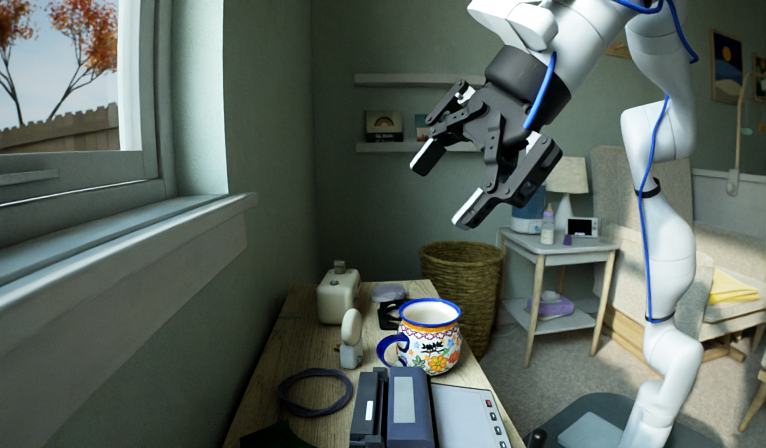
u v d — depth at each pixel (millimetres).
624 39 1577
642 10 200
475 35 1563
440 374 510
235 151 533
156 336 285
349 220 1737
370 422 290
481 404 351
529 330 1408
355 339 528
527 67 239
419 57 1580
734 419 865
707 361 1221
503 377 1403
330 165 1675
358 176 1693
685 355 456
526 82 242
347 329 511
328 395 469
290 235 994
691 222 1515
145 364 261
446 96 334
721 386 1053
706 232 1442
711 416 918
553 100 246
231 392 457
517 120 261
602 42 225
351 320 517
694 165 1757
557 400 1207
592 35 220
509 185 251
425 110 1637
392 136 1609
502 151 277
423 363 479
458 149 1579
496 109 281
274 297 767
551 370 1409
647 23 252
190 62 455
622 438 574
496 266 1427
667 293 458
